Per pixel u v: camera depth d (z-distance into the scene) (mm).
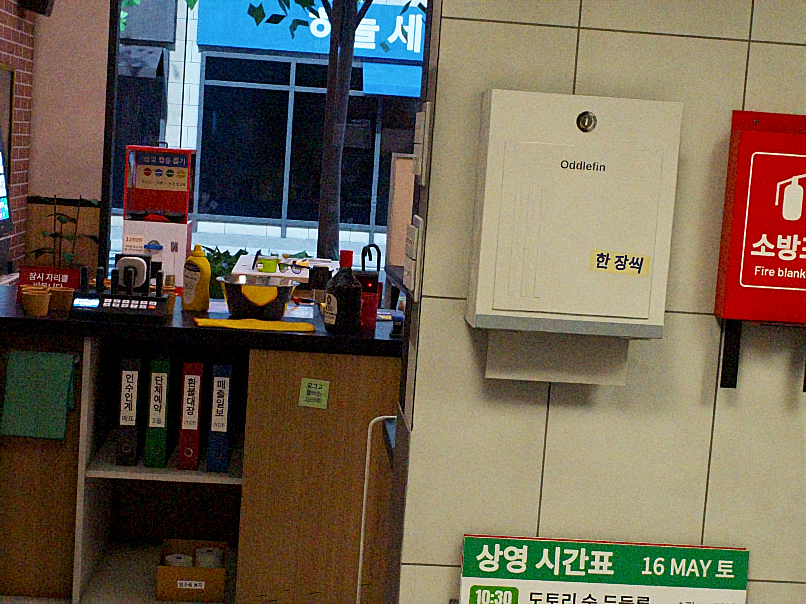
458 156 2054
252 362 3819
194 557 4227
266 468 3854
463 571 2106
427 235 2064
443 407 2095
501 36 2039
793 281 2058
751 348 2117
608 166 1955
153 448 3925
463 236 2068
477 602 2109
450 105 2045
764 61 2069
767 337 2116
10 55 7270
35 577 3916
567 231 1961
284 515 3873
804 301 2063
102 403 4120
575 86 2054
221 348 4471
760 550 2154
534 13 2038
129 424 3918
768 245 2049
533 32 2041
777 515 2149
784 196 2042
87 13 7861
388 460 2514
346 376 3841
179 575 3957
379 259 8074
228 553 4456
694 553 2131
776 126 2077
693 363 2113
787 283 2057
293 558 3888
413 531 2113
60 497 3896
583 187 1956
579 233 1963
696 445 2128
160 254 7642
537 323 1975
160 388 3907
